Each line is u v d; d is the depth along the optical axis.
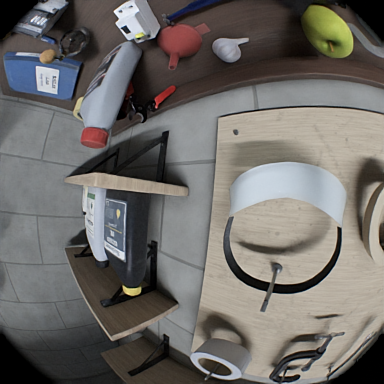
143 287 0.361
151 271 0.375
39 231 0.381
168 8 0.120
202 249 0.293
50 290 0.359
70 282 0.462
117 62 0.184
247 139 0.239
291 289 0.129
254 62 0.232
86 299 0.234
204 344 0.183
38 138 0.367
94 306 0.221
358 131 0.117
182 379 0.190
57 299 0.374
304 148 0.180
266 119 0.220
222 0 0.096
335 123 0.145
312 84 0.177
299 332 0.124
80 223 0.550
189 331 0.280
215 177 0.270
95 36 0.151
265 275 0.194
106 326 0.175
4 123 0.199
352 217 0.123
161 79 0.333
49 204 0.431
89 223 0.348
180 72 0.305
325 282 0.130
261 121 0.225
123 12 0.093
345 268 0.114
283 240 0.188
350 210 0.127
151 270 0.375
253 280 0.166
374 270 0.071
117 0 0.078
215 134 0.303
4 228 0.229
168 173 0.374
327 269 0.111
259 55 0.211
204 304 0.249
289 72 0.188
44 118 0.371
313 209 0.166
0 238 0.199
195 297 0.287
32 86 0.197
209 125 0.314
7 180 0.257
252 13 0.111
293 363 0.091
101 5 0.076
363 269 0.089
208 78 0.303
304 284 0.124
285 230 0.188
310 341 0.100
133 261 0.252
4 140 0.220
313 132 0.170
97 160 0.615
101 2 0.068
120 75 0.196
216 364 0.158
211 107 0.315
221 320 0.220
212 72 0.296
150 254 0.365
